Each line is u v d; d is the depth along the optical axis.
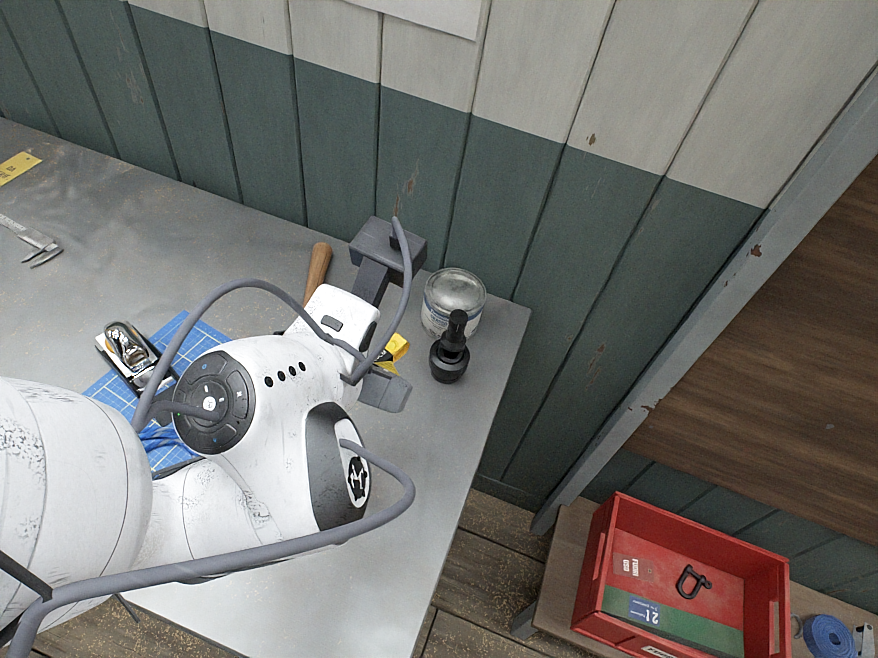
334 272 1.009
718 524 1.377
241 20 0.817
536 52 0.704
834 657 1.274
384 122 0.859
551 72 0.715
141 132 1.069
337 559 0.720
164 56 0.915
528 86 0.739
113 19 0.896
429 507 0.775
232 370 0.389
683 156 0.735
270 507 0.408
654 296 0.924
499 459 1.527
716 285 0.819
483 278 1.034
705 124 0.696
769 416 1.001
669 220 0.811
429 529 0.757
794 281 0.785
